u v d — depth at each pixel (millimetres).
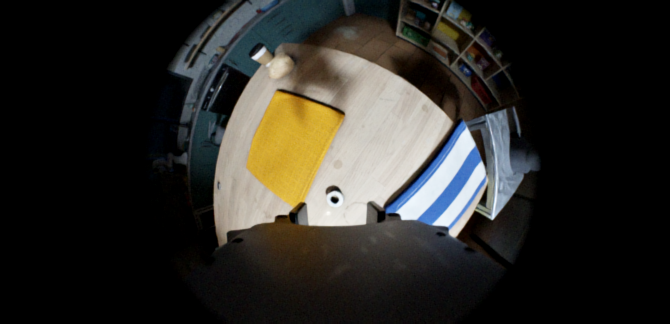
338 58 249
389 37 941
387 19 848
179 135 532
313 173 269
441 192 220
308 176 267
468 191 199
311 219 290
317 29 1085
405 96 229
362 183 262
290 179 275
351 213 271
